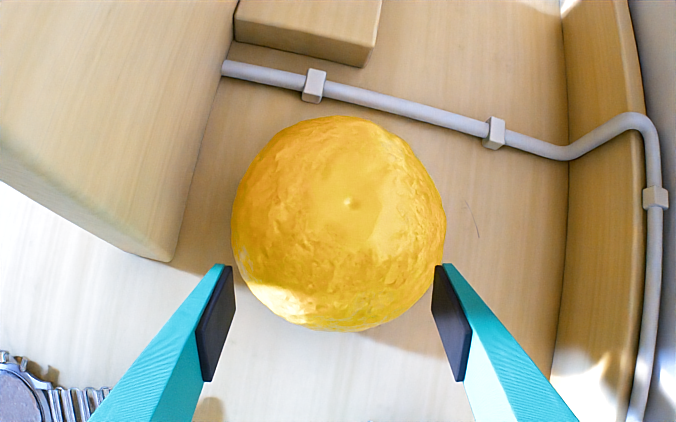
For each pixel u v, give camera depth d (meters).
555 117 0.212
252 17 0.179
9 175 0.067
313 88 0.188
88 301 0.167
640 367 0.132
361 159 0.136
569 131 0.209
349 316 0.136
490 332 0.089
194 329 0.093
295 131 0.146
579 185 0.194
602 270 0.165
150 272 0.173
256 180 0.140
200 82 0.154
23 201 0.170
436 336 0.182
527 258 0.194
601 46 0.185
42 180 0.065
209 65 0.161
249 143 0.188
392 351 0.178
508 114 0.208
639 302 0.143
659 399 0.127
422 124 0.200
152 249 0.142
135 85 0.092
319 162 0.135
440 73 0.207
